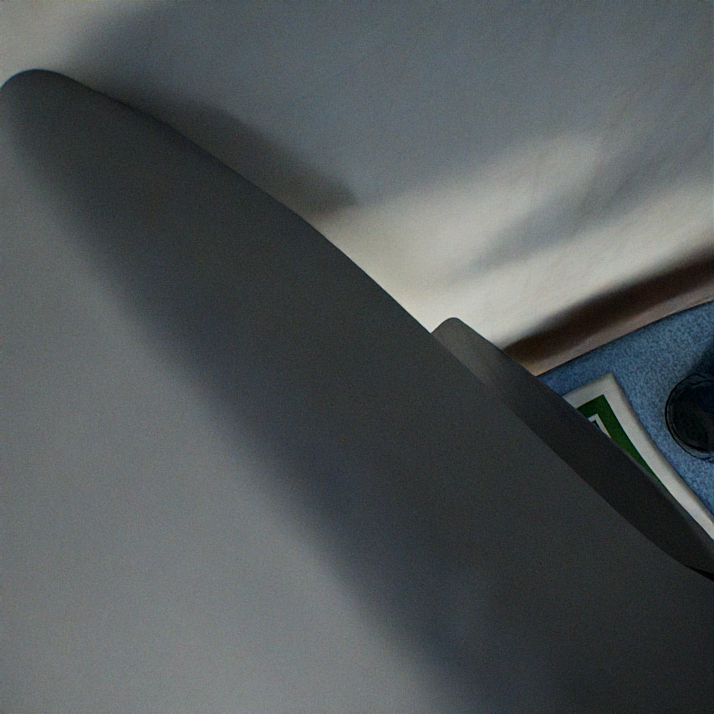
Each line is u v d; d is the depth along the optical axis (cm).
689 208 20.6
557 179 12.0
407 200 9.9
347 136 7.3
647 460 30.0
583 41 7.5
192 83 5.4
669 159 14.0
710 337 29.9
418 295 16.0
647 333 31.1
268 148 6.8
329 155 7.5
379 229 10.5
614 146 11.6
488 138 9.0
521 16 6.5
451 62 6.8
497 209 12.2
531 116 8.9
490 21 6.4
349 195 8.8
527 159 10.4
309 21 5.3
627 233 20.1
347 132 7.2
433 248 12.8
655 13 7.7
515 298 22.7
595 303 35.7
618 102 9.8
